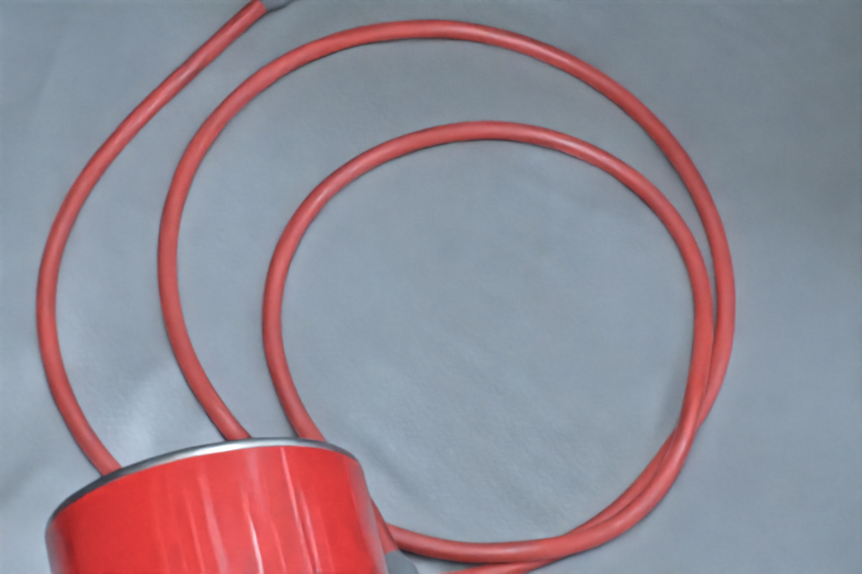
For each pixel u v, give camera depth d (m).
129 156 1.014
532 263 1.014
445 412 0.976
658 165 1.045
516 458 0.970
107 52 1.038
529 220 1.023
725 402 0.993
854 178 1.054
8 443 0.946
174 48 1.043
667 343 1.003
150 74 1.035
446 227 1.017
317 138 1.030
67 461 0.945
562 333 0.999
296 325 0.986
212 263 0.995
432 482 0.960
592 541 0.941
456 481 0.962
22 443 0.947
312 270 0.999
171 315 0.972
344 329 0.988
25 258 0.986
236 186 1.014
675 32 1.079
